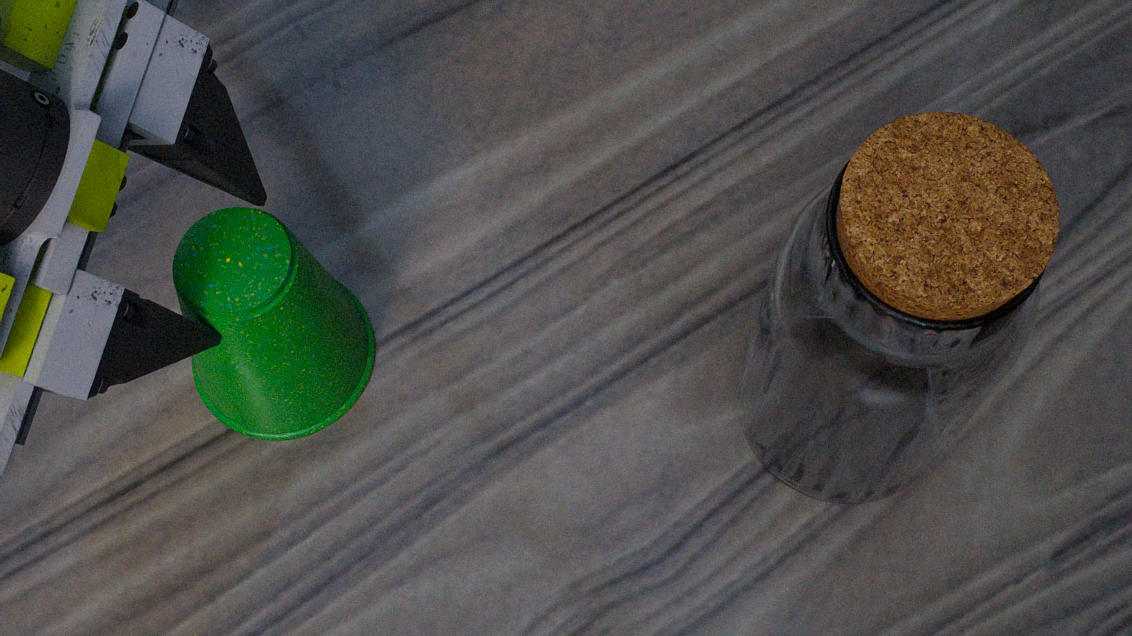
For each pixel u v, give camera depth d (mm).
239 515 621
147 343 517
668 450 630
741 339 650
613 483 625
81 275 486
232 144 543
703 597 605
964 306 439
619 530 617
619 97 700
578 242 670
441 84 704
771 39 712
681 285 661
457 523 619
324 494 625
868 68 705
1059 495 620
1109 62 704
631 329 653
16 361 480
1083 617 599
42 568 614
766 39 712
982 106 695
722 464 627
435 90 703
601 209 677
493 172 685
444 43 714
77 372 487
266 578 611
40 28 495
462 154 689
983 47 708
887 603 603
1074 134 689
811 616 601
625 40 713
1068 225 670
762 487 623
